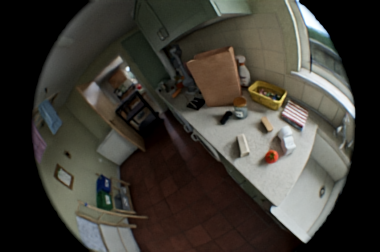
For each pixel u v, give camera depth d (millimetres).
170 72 1578
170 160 1710
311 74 242
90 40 519
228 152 468
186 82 922
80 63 754
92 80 1390
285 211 265
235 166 410
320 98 224
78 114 1445
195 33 735
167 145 1974
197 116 729
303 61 267
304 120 314
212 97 653
